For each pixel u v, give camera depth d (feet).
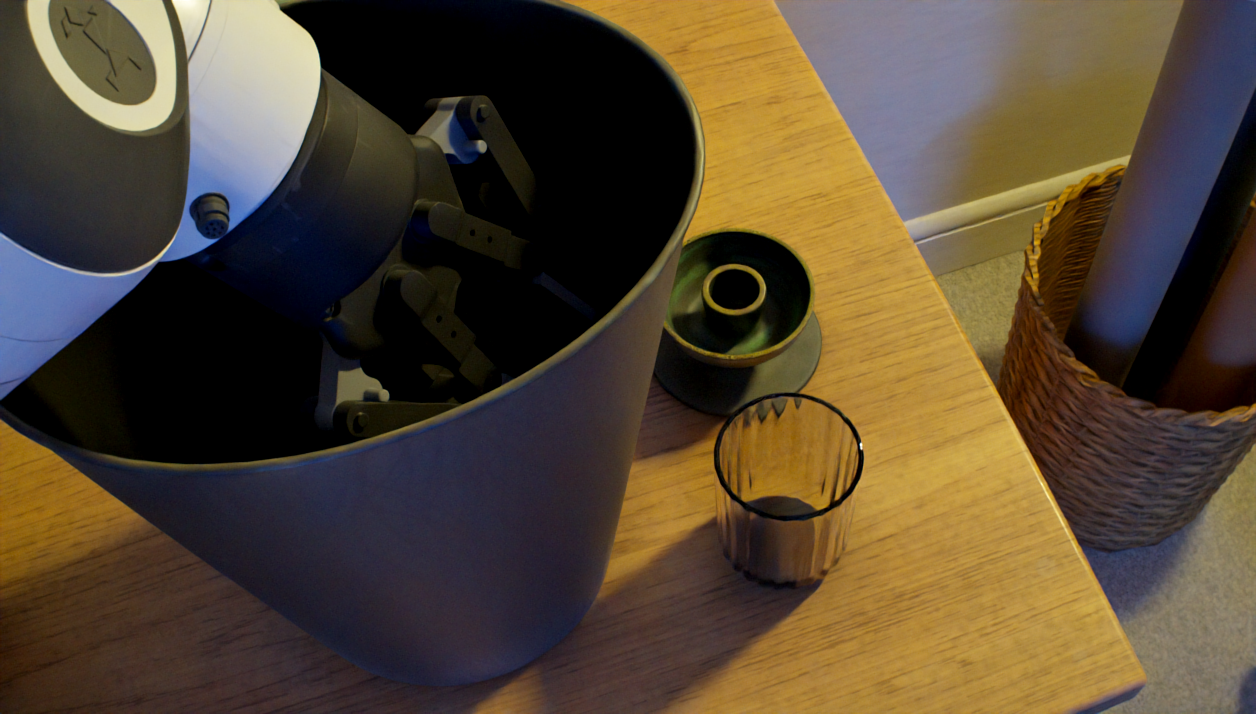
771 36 3.043
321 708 2.342
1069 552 2.435
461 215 1.669
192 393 2.171
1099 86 5.147
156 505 1.622
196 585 2.459
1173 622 5.058
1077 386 4.336
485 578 1.945
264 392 2.274
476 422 1.547
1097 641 2.352
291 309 1.544
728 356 2.457
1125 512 4.864
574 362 1.574
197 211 1.334
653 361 1.874
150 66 1.051
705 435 2.575
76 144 0.950
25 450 2.604
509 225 1.809
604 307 2.182
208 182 1.331
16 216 0.925
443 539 1.775
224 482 1.514
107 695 2.358
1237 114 3.477
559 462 1.765
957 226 5.566
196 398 2.183
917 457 2.538
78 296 1.001
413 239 1.650
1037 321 4.385
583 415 1.707
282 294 1.511
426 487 1.628
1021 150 5.343
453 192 1.694
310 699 2.351
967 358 2.634
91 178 0.962
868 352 2.648
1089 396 4.344
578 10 1.783
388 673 2.303
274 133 1.354
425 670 2.252
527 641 2.264
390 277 1.617
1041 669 2.332
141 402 2.038
